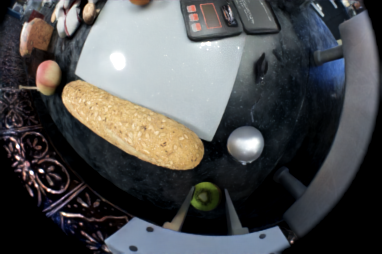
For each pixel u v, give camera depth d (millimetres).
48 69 119
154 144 101
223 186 141
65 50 177
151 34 165
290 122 143
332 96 136
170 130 117
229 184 141
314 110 140
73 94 110
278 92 149
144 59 162
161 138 106
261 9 159
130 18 169
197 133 151
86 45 172
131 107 128
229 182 141
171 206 140
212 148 149
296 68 150
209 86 155
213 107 153
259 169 140
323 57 121
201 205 104
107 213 73
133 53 164
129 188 147
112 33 169
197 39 152
